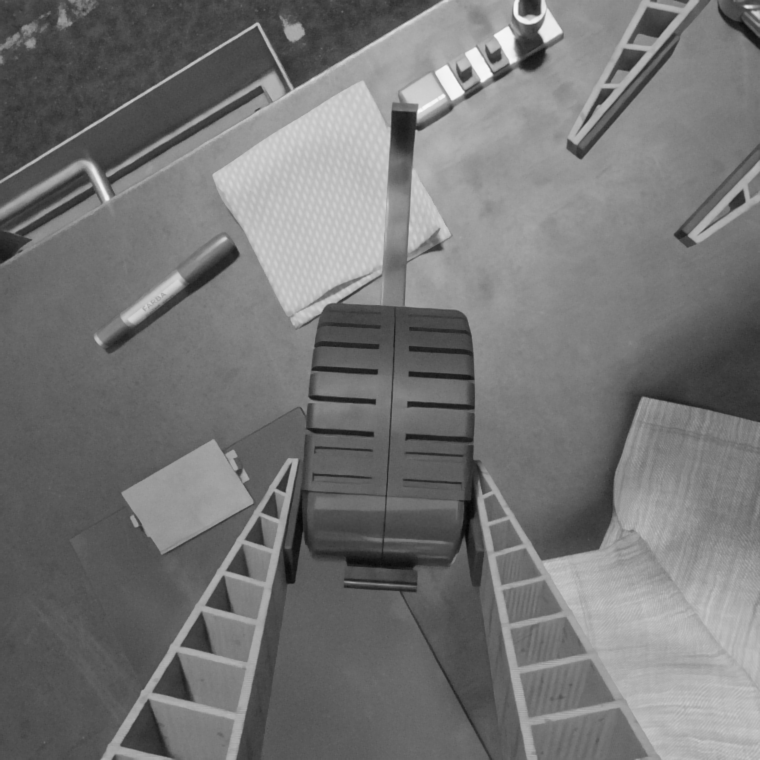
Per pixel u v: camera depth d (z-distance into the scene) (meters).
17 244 0.735
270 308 0.537
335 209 0.527
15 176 1.369
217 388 0.541
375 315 0.164
